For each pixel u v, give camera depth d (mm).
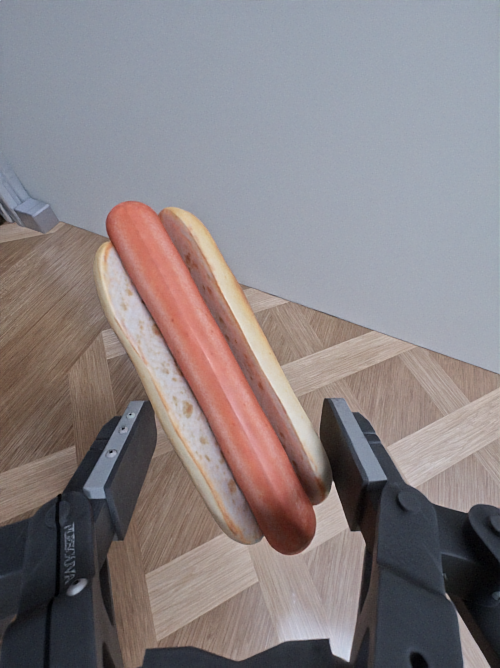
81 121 240
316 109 172
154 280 91
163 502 210
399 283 248
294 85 167
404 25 133
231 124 197
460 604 68
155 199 277
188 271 101
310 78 161
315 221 231
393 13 132
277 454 92
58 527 62
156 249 92
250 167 216
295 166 203
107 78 204
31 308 294
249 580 190
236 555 196
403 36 136
